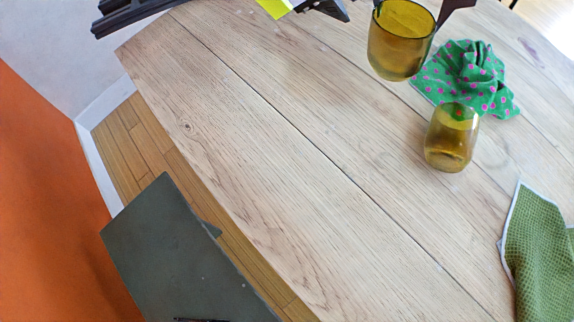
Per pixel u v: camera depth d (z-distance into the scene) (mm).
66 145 1063
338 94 473
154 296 638
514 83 459
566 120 415
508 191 375
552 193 362
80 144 1234
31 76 972
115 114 1472
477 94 422
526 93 447
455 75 464
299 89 484
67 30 994
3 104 683
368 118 449
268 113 468
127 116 1455
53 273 514
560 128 409
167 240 700
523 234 334
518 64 479
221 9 604
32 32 855
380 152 423
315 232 382
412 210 382
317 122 453
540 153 394
